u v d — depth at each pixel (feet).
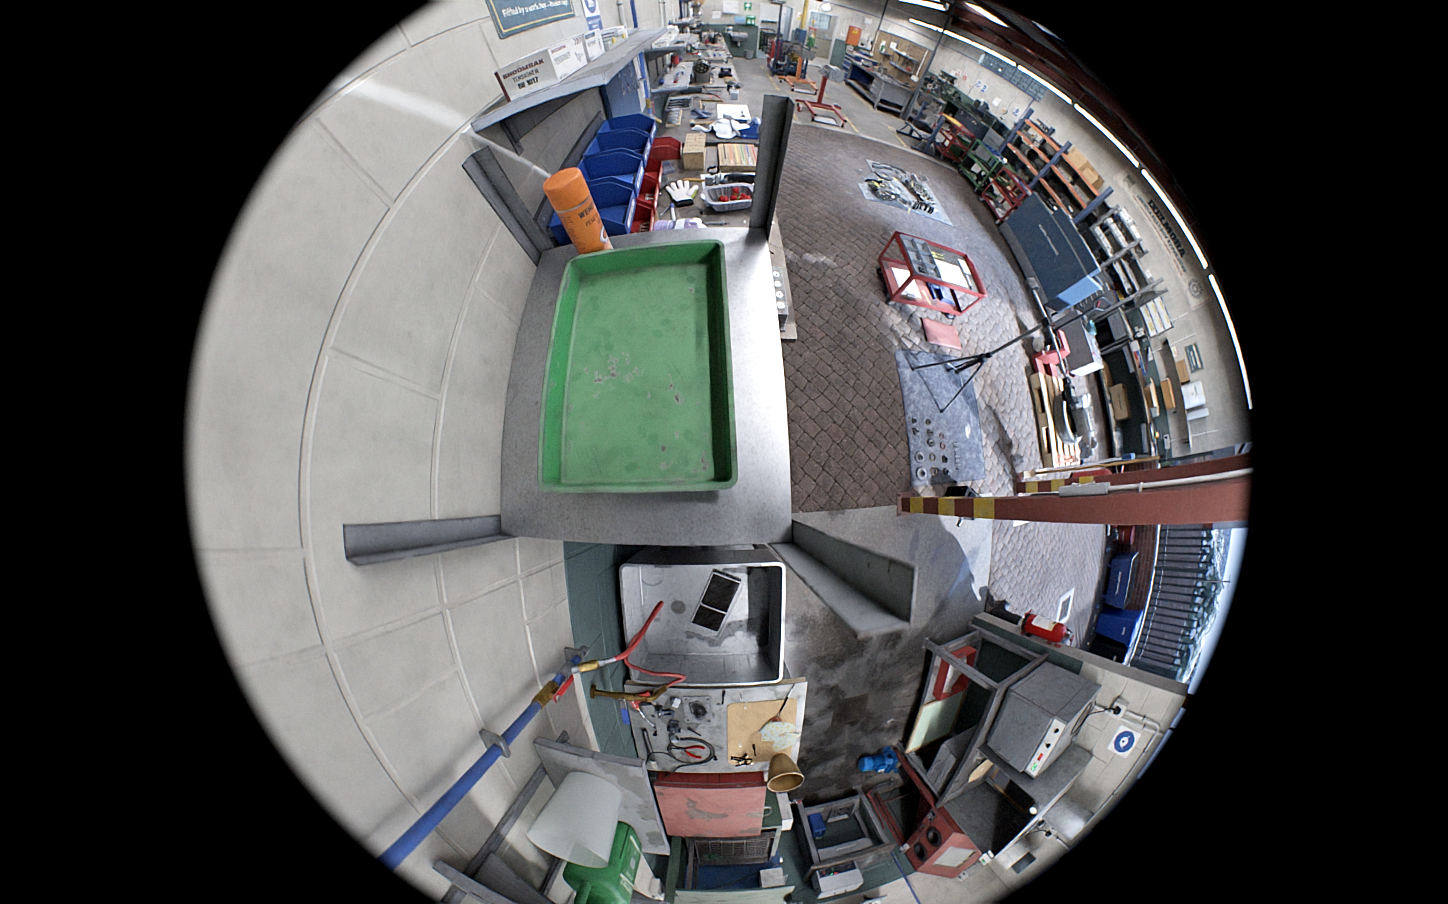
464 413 1.167
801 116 8.476
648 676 3.035
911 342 6.654
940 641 5.606
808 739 5.274
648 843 0.893
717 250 1.452
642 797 1.010
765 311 1.537
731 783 2.557
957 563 5.897
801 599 5.851
